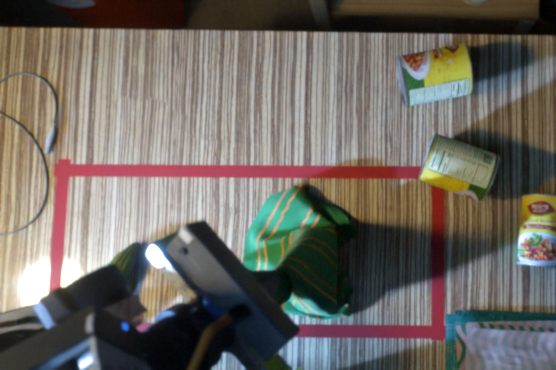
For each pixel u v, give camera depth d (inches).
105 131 28.74
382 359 27.74
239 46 29.07
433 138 25.89
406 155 28.57
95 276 13.43
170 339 14.44
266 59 29.01
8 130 28.76
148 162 28.59
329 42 29.06
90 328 11.43
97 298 13.24
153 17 54.24
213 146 28.65
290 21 60.70
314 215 27.40
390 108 28.77
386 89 28.85
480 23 60.59
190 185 28.49
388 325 27.87
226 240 28.25
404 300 27.97
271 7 60.84
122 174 28.54
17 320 19.29
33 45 29.12
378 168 28.51
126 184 28.51
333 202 28.39
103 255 28.22
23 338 18.66
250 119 28.75
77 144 28.69
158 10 54.33
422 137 28.64
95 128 28.75
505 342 27.12
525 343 27.11
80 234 28.31
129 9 50.64
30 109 28.85
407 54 26.74
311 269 23.22
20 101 28.88
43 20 60.83
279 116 28.76
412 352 27.76
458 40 29.04
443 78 26.10
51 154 28.65
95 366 10.91
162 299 28.03
